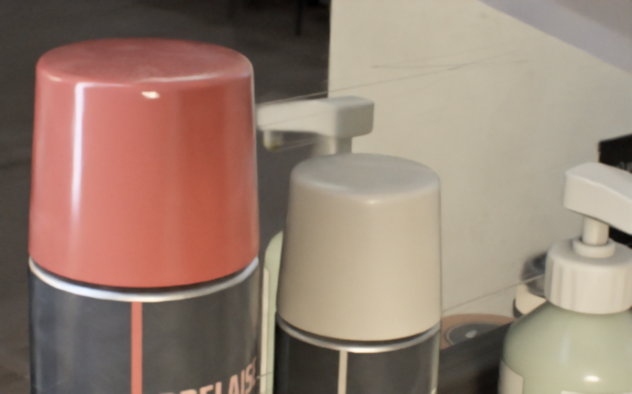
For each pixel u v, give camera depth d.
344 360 0.447
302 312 0.449
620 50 0.061
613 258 0.539
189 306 0.373
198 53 0.386
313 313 0.447
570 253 0.542
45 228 0.375
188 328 0.374
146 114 0.358
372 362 0.447
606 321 0.540
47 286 0.378
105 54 0.381
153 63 0.374
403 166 0.461
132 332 0.371
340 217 0.437
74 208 0.367
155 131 0.359
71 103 0.361
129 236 0.365
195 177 0.365
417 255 0.445
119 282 0.368
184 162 0.363
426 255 0.448
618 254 0.543
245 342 0.390
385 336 0.445
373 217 0.436
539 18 0.062
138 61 0.375
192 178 0.365
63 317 0.376
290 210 0.451
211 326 0.378
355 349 0.446
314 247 0.443
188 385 0.379
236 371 0.389
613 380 0.531
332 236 0.439
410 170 0.458
